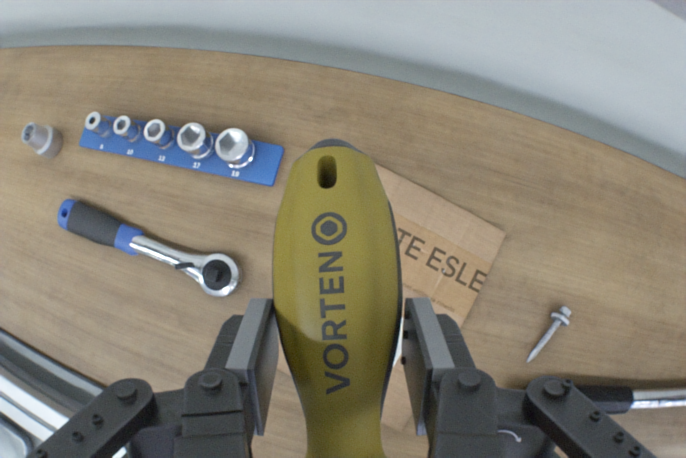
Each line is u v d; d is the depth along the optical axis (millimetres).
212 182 356
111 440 68
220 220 352
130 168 364
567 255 326
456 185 340
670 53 211
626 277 319
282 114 357
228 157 321
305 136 353
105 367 347
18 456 333
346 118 352
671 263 316
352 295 110
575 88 317
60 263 361
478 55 326
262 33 380
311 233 117
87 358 349
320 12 324
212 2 334
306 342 110
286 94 359
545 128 339
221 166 350
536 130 339
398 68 391
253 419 98
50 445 62
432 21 298
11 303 362
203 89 366
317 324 110
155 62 374
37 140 339
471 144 342
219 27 380
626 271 320
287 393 333
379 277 115
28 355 346
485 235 330
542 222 331
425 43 333
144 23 388
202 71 368
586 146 334
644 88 268
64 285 358
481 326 327
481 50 317
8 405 302
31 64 393
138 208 359
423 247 333
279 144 354
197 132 340
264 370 107
